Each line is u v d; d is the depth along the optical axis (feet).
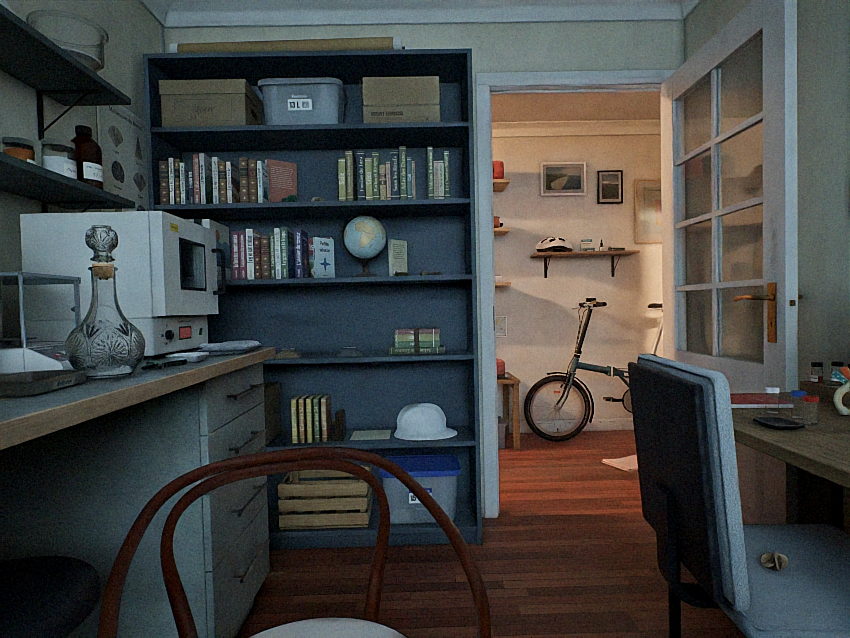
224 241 7.963
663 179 8.308
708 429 3.158
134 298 4.695
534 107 12.636
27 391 2.707
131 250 4.682
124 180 6.937
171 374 3.576
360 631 3.043
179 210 7.406
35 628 2.665
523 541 7.595
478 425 7.457
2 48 4.514
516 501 9.153
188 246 5.803
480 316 8.403
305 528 7.546
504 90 8.427
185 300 5.113
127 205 5.683
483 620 2.493
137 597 4.448
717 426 3.074
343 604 6.083
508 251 13.950
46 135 5.503
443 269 8.343
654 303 13.002
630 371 4.314
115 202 5.507
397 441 7.552
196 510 4.434
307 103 7.411
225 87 7.316
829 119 5.451
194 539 4.441
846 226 5.269
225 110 7.341
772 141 5.760
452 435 7.740
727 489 3.063
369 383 8.378
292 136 7.592
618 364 14.095
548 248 13.273
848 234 5.247
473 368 7.483
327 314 8.333
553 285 13.999
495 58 8.281
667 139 8.145
